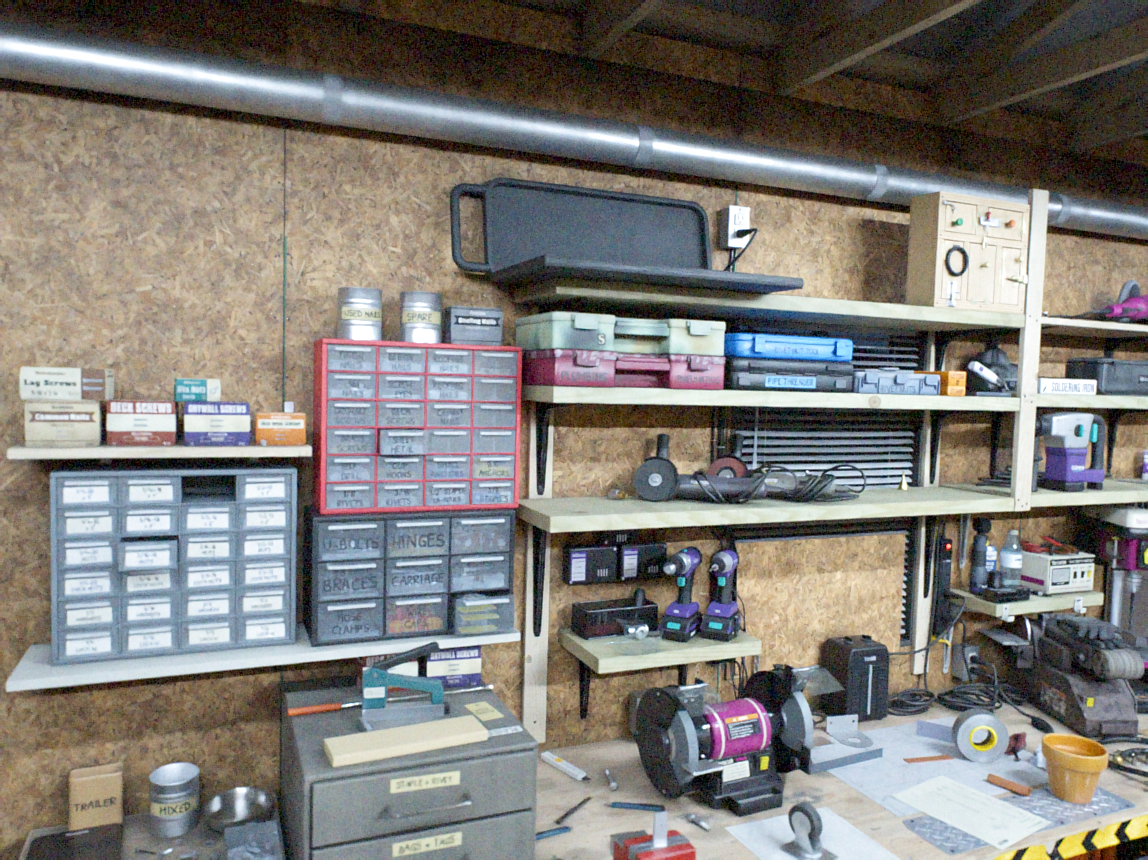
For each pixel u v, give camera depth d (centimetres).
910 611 277.2
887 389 228.9
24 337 175.3
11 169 172.5
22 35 161.5
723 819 194.1
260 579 181.1
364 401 202.6
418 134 196.2
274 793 200.5
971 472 283.3
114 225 180.3
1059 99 284.4
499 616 206.8
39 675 161.7
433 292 194.4
